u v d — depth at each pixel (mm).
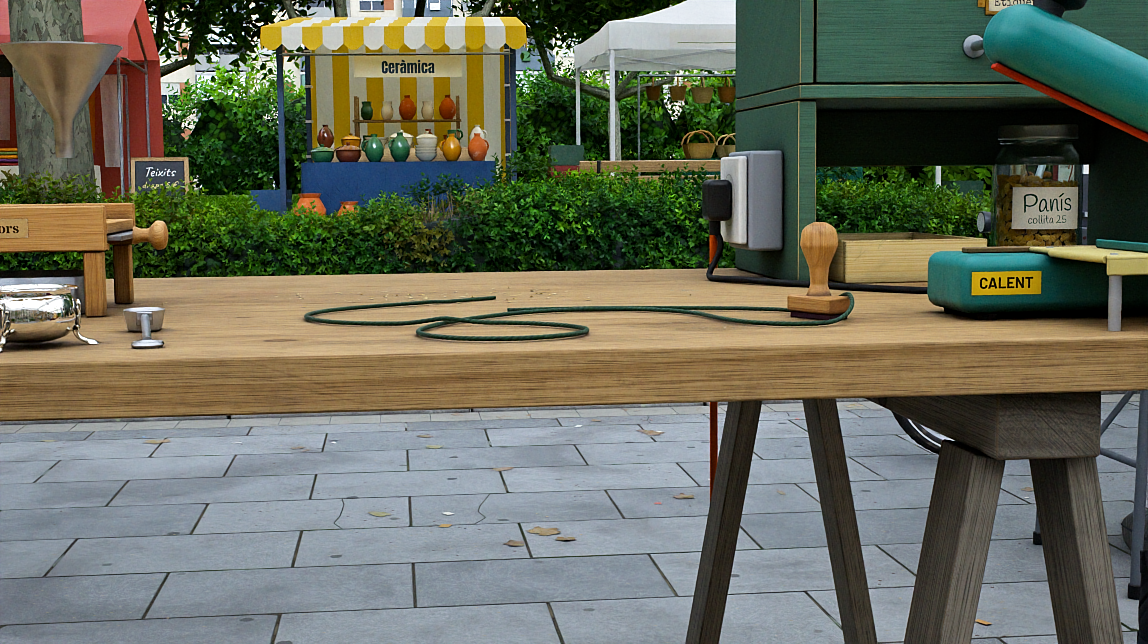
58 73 1391
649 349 896
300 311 1166
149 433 5755
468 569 3710
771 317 1078
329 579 3630
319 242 6848
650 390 897
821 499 1646
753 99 1542
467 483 4755
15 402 855
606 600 3426
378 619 3296
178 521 4265
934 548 1008
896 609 3332
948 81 1385
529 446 5400
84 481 4852
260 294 1344
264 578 3644
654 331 989
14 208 1115
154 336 989
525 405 890
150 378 863
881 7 1371
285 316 1125
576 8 41949
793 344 907
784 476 4814
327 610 3370
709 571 1596
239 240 6855
